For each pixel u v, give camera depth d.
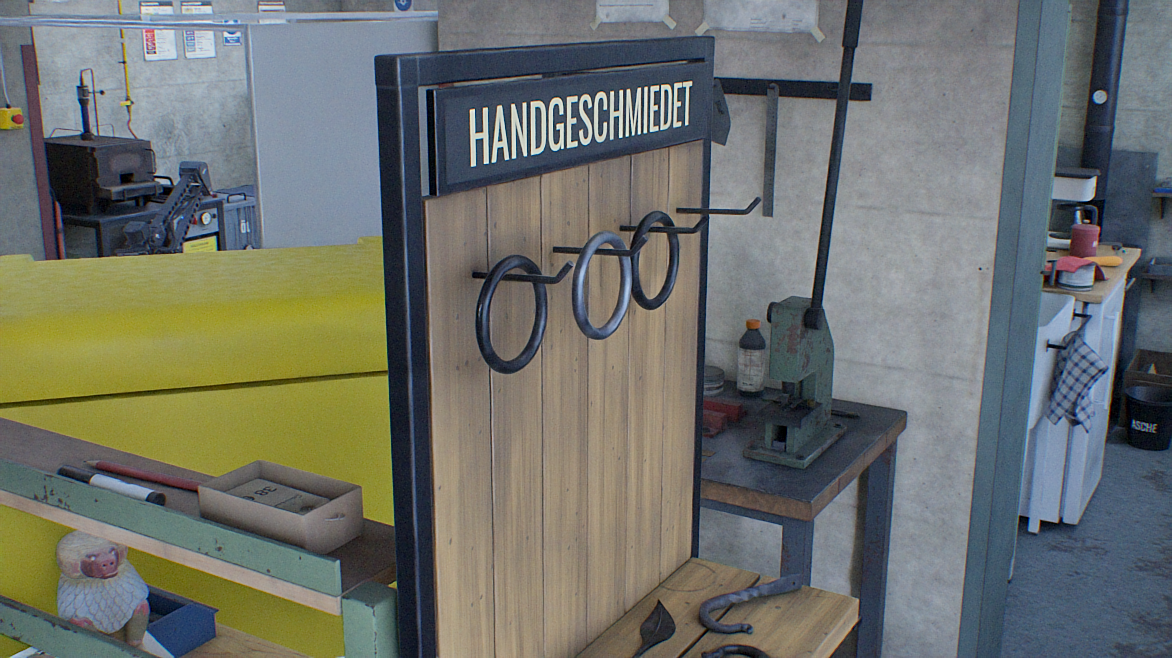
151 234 4.252
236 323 2.082
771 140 2.934
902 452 2.995
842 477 2.568
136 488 1.139
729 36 2.976
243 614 2.199
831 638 1.202
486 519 0.992
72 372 2.010
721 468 2.584
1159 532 4.333
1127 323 5.675
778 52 2.922
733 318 3.146
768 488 2.480
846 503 3.103
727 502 2.517
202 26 3.132
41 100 5.938
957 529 2.968
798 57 2.900
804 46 2.886
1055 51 2.793
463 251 0.913
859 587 3.139
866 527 3.002
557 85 0.980
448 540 0.949
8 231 4.786
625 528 1.216
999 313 2.794
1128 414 5.144
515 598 1.048
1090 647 3.565
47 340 1.994
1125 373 5.326
